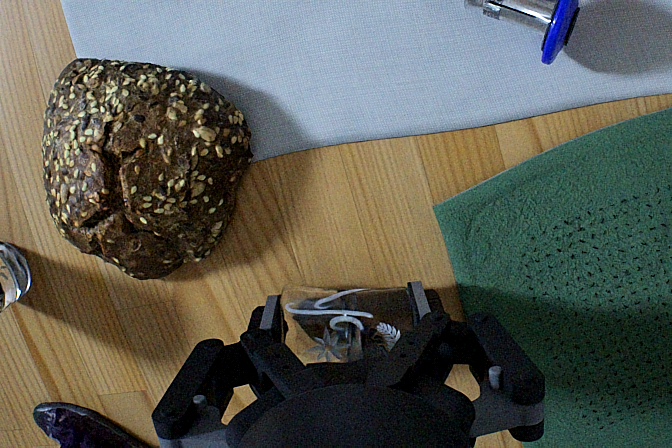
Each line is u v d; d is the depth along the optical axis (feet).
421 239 0.980
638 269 0.964
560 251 0.960
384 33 0.941
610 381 0.990
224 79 0.955
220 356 0.738
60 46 0.958
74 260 1.004
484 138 0.958
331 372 0.690
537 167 0.944
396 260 0.985
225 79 0.955
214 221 0.937
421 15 0.936
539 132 0.954
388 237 0.981
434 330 0.774
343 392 0.510
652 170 0.940
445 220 0.953
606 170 0.942
